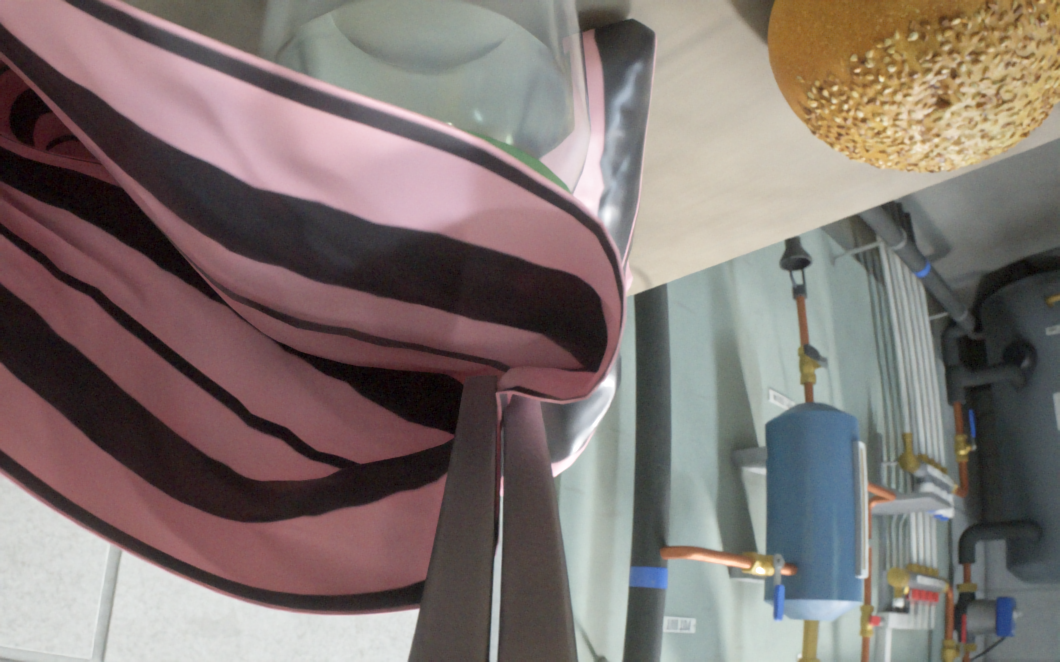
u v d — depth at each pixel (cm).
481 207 7.1
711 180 19.9
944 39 9.2
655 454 74.4
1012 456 136.6
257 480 11.8
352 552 9.8
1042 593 143.7
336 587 9.2
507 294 8.9
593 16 14.9
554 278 8.4
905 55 9.8
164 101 6.6
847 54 10.8
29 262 11.1
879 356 130.2
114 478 9.1
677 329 92.1
